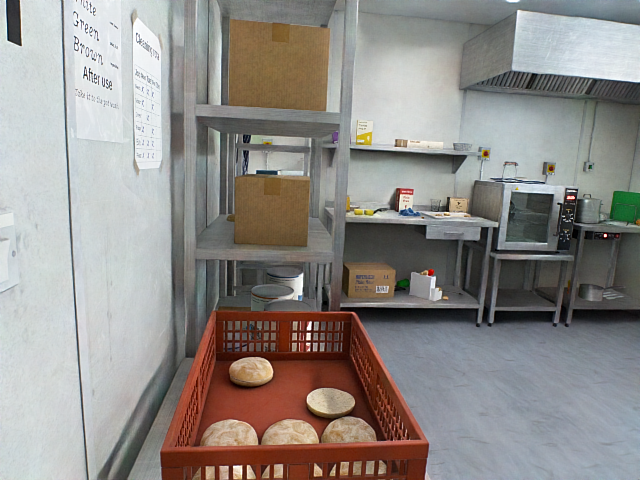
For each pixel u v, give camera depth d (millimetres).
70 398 613
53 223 554
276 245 1316
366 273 3639
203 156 1697
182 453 616
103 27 681
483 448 2060
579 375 2858
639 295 4124
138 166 890
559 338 3499
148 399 1017
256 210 1295
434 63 3877
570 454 2034
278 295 1538
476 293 4035
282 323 1216
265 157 3878
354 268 3667
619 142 4193
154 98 987
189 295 1237
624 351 3284
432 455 1996
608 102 4097
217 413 961
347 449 646
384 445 654
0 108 435
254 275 4064
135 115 859
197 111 1151
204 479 631
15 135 463
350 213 3585
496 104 4001
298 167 3924
